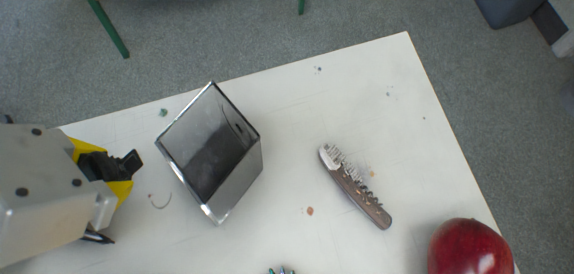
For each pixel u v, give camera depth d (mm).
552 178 1344
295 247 311
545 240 1243
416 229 324
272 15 1612
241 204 325
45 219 184
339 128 364
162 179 330
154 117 357
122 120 354
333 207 328
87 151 259
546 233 1253
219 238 311
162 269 297
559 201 1306
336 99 378
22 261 294
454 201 337
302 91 380
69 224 203
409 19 1648
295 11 1630
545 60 1584
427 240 320
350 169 332
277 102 373
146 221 313
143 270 296
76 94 1382
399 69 400
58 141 237
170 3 1609
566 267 1208
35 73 1411
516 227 1256
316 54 1531
